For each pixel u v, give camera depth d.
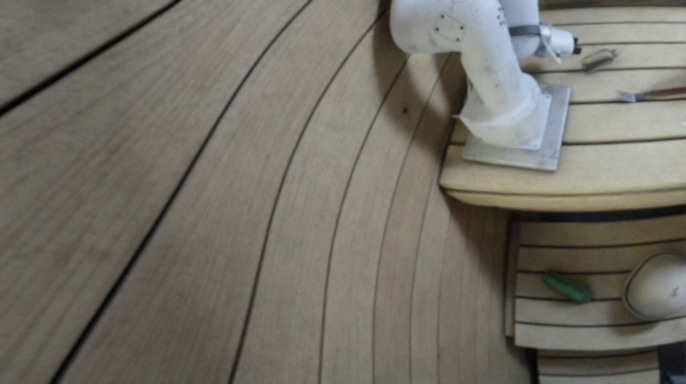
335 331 0.093
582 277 0.638
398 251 0.266
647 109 0.507
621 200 0.441
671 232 0.717
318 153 0.169
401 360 0.156
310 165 0.154
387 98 0.303
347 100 0.224
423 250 0.326
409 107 0.355
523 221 0.824
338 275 0.142
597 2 0.775
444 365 0.234
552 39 0.490
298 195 0.128
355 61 0.239
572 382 0.523
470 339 0.357
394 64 0.320
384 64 0.297
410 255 0.289
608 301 0.585
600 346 0.486
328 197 0.170
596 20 0.721
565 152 0.451
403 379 0.133
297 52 0.145
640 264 0.644
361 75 0.250
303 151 0.148
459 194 0.429
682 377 0.582
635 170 0.422
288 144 0.128
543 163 0.421
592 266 0.660
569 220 1.260
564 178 0.417
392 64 0.315
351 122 0.229
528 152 0.435
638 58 0.608
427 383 0.167
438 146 0.433
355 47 0.240
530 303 0.580
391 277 0.230
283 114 0.126
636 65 0.592
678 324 0.514
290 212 0.110
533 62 0.612
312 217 0.138
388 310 0.193
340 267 0.151
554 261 0.672
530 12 0.410
